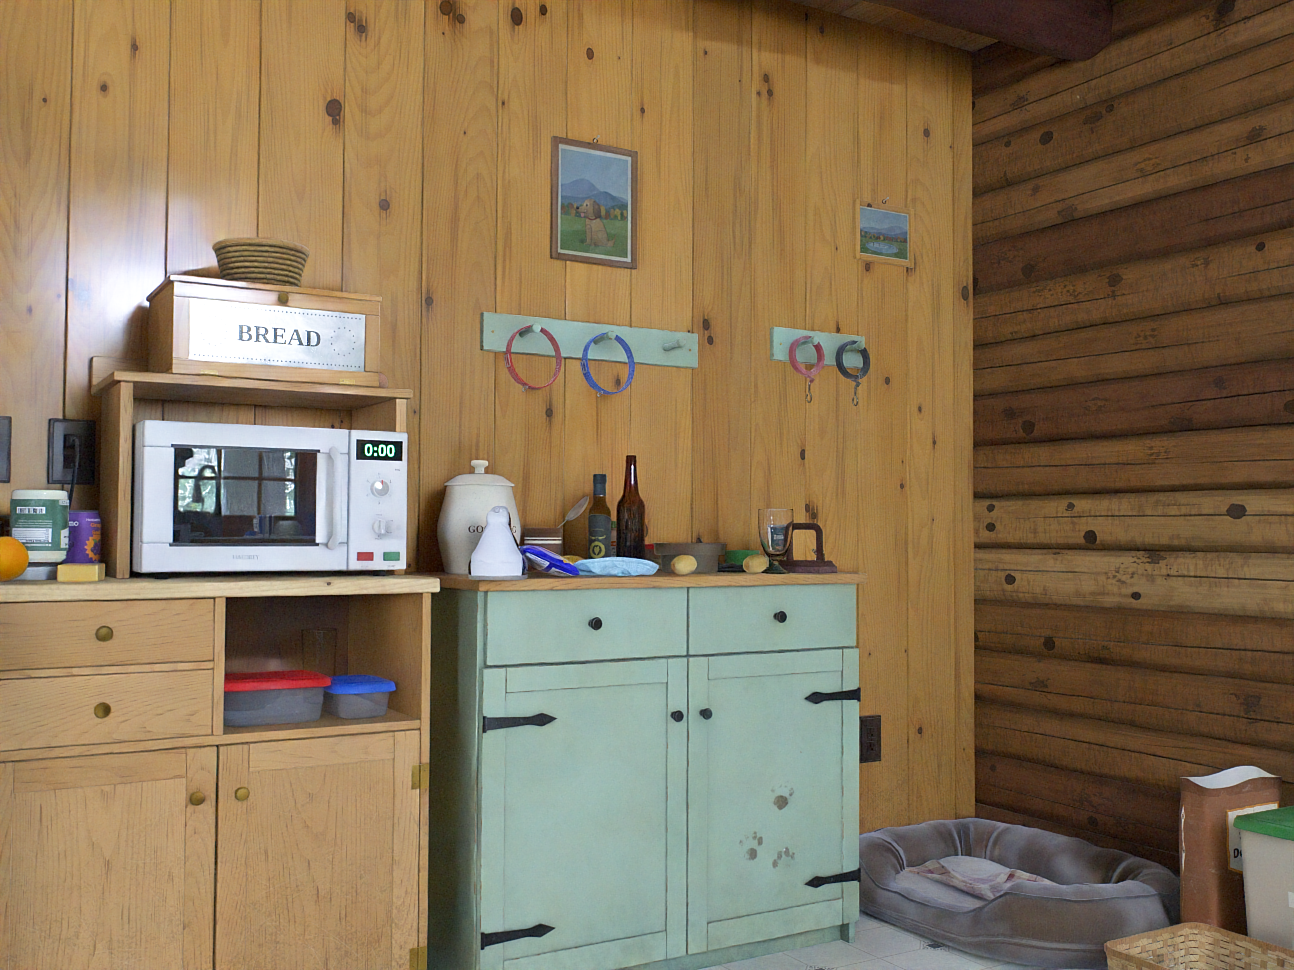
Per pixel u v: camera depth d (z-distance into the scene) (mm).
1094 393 3362
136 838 2076
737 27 3330
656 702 2635
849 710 2894
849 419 3489
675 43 3228
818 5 3452
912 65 3649
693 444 3221
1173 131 3184
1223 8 3057
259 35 2683
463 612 2509
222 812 2143
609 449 3093
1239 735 2980
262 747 2181
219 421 2617
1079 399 3404
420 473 2841
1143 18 3258
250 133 2667
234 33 2655
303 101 2727
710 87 3280
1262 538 2939
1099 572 3337
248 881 2166
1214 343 3058
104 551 2353
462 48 2923
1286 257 2903
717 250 3276
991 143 3713
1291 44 2904
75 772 2028
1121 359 3291
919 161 3652
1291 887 2504
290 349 2384
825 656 2863
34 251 2446
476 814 2436
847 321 3495
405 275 2835
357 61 2792
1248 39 3002
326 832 2238
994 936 2742
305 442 2306
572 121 3067
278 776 2197
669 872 2633
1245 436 2982
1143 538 3219
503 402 2950
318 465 2317
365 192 2793
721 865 2707
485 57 2952
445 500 2715
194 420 2591
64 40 2485
